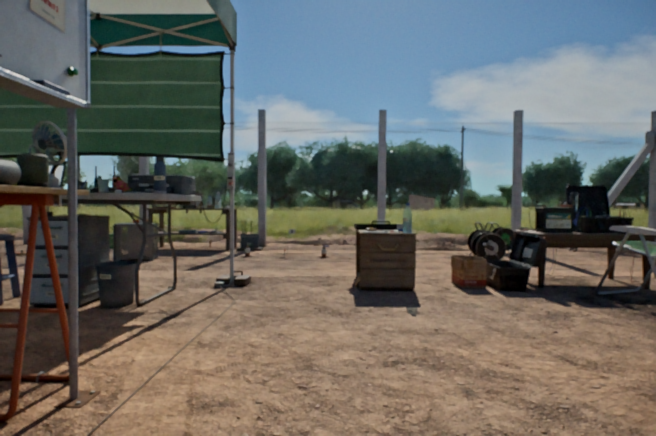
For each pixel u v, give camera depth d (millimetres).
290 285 3512
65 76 1332
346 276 3981
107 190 3047
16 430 1236
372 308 2731
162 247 6512
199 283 3570
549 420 1319
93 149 3486
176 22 3486
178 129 3449
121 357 1832
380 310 2694
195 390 1510
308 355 1874
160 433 1225
